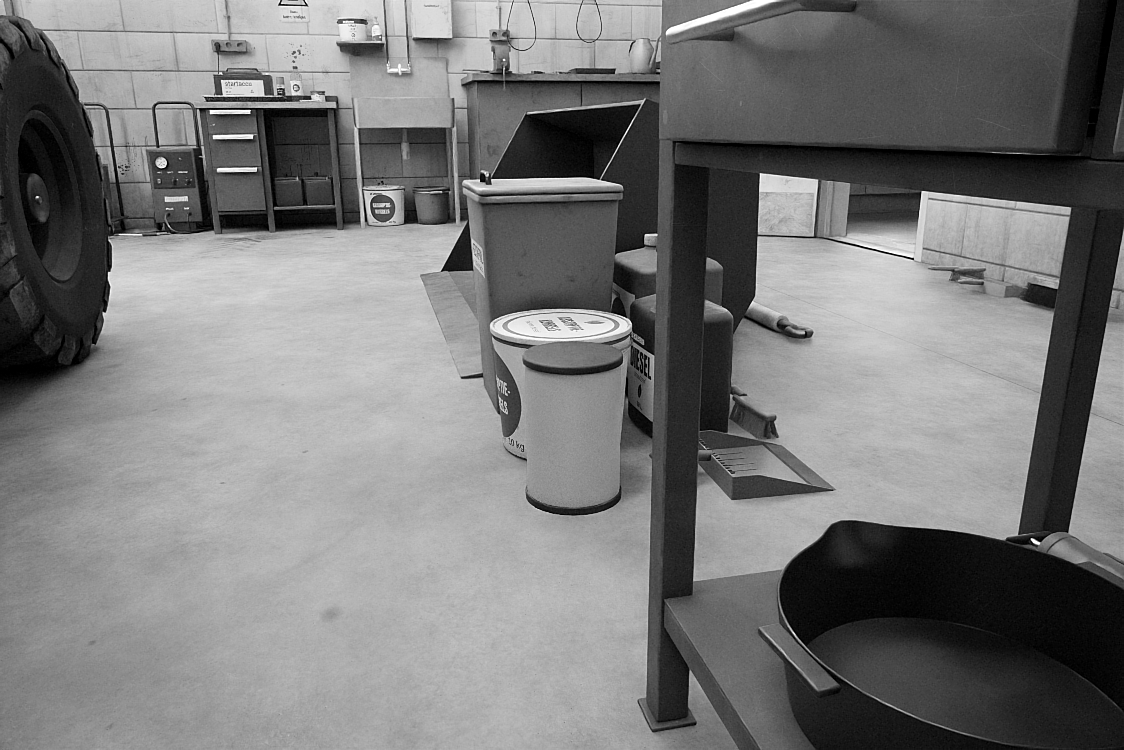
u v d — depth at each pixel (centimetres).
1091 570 78.6
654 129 225.9
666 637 93.8
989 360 247.3
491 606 121.8
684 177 79.5
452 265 396.3
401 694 102.9
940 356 251.9
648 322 181.1
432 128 625.3
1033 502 103.8
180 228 567.7
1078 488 159.9
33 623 118.3
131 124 578.4
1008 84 35.3
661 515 89.5
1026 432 189.2
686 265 82.0
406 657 110.1
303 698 102.3
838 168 51.6
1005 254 368.6
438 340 275.0
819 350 259.6
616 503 154.6
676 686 96.0
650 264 205.0
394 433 191.2
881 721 61.1
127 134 579.5
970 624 86.0
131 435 191.1
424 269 414.1
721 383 181.9
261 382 230.6
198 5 568.1
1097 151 33.3
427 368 243.0
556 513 150.7
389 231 568.8
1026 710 73.7
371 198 592.5
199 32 572.9
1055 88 32.9
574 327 174.8
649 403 184.5
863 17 44.9
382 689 103.9
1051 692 76.0
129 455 179.3
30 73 223.2
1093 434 187.7
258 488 162.4
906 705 74.5
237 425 197.1
